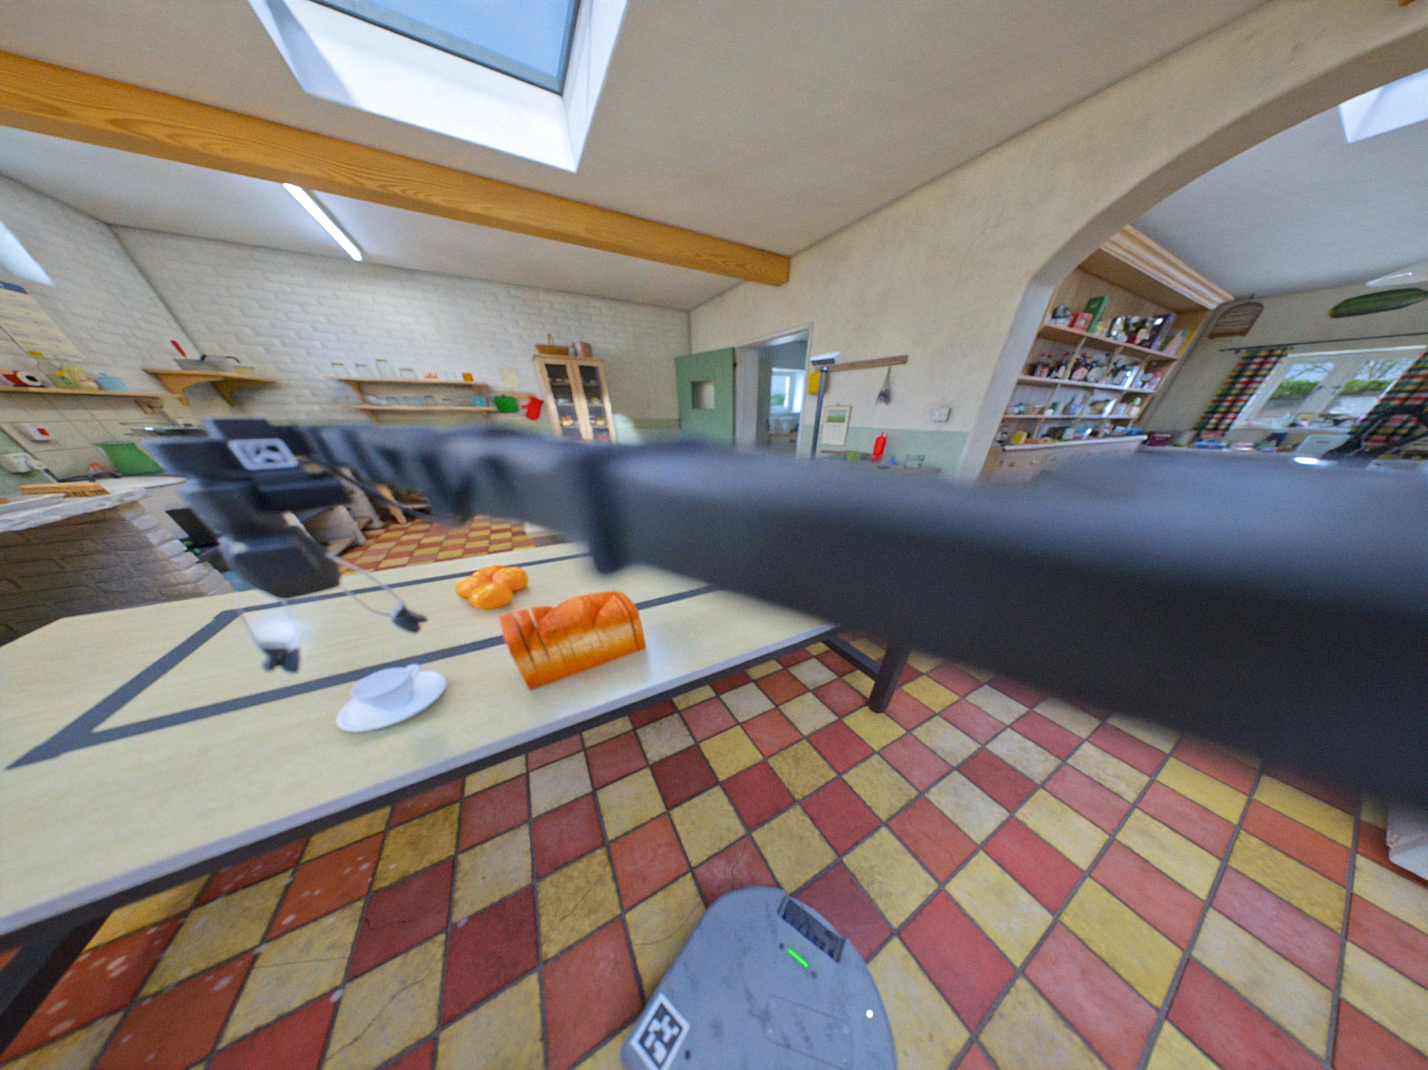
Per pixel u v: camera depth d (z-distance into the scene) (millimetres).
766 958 597
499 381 3502
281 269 2590
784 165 1633
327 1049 585
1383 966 681
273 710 521
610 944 701
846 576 70
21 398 1536
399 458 203
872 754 1098
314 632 702
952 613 62
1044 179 1420
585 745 1117
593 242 2079
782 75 1196
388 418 3245
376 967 671
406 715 499
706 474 82
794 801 961
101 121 1257
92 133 1280
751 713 1240
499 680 582
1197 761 52
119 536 1262
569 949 695
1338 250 2781
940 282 1830
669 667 615
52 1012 617
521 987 648
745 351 3508
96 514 1210
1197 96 1099
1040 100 1283
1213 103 1080
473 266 2820
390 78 1345
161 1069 564
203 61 1165
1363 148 1722
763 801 960
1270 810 949
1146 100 1176
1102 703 55
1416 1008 633
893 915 745
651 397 4263
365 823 901
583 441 98
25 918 318
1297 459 128
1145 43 1083
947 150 1531
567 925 726
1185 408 4533
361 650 651
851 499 63
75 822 379
